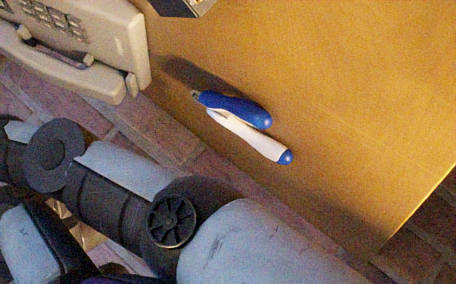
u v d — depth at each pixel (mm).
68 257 181
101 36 511
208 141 704
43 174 197
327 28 279
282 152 480
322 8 267
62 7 478
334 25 272
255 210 170
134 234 177
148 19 473
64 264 177
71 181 190
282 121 446
